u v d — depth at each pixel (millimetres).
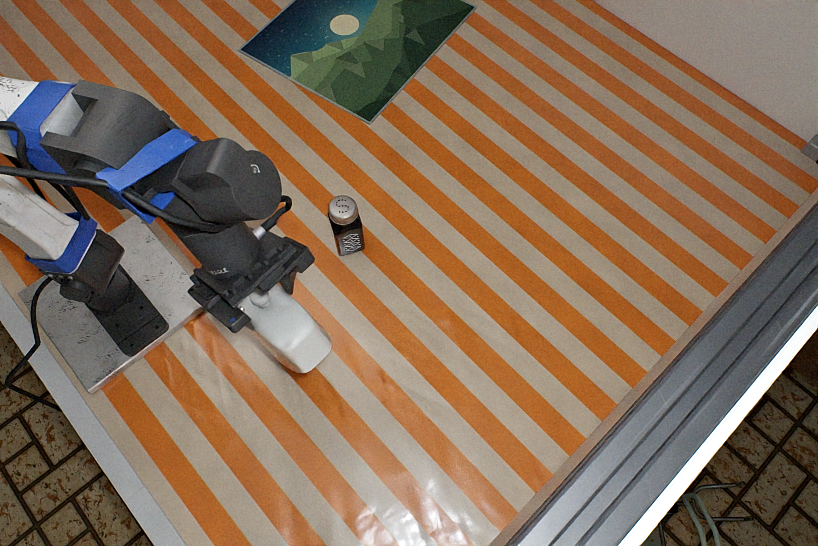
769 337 286
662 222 962
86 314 867
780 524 1596
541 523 249
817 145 998
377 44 1126
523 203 975
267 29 1140
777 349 284
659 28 1112
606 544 246
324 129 1039
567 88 1084
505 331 878
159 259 908
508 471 791
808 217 318
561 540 253
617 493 261
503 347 867
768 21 956
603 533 248
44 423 1697
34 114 455
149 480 782
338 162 1008
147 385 838
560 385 843
